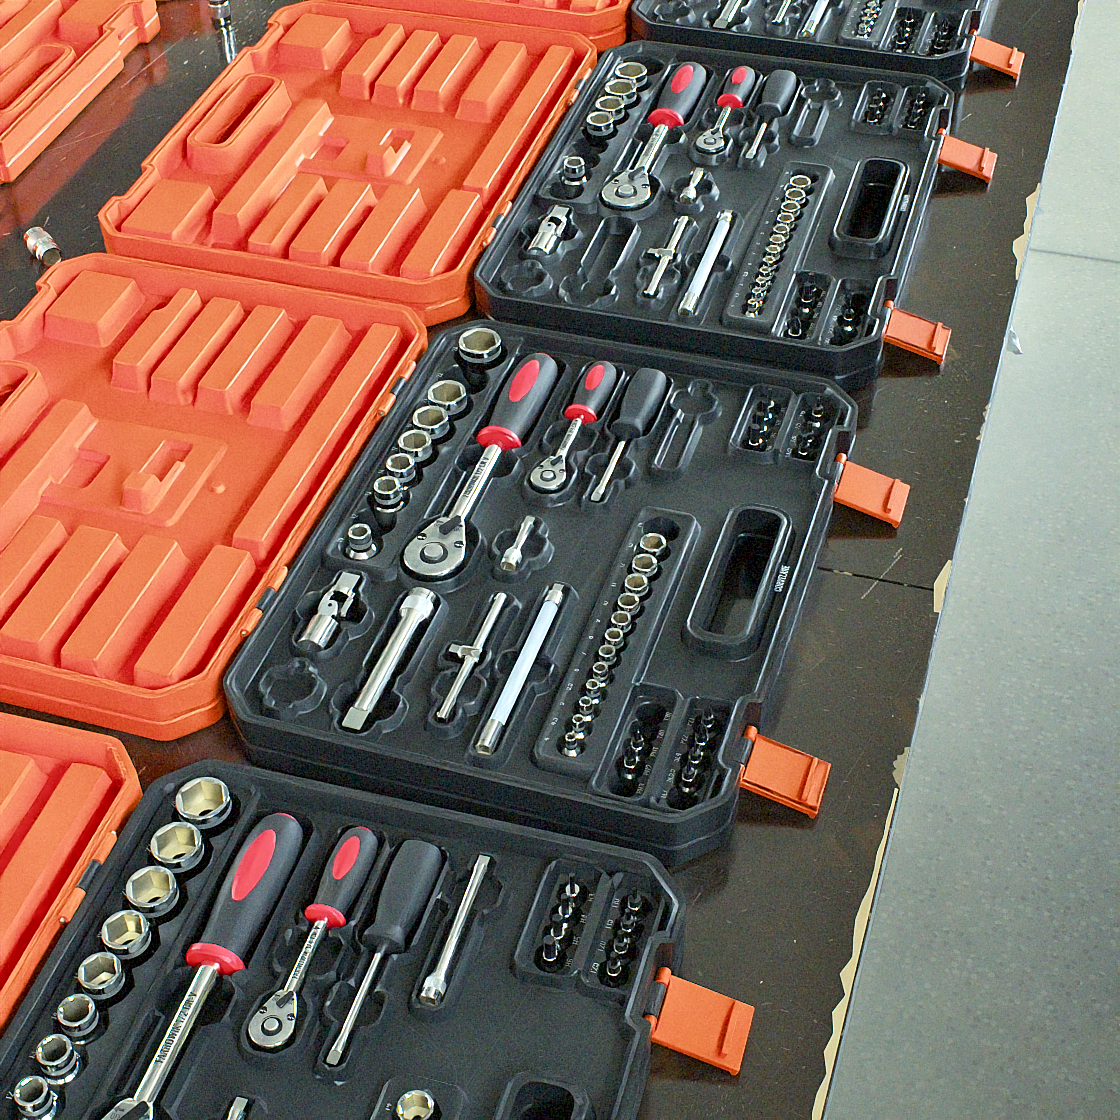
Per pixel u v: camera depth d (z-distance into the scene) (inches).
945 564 50.67
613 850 41.69
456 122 67.23
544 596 48.05
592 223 61.30
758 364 56.18
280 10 72.04
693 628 46.77
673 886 40.90
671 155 64.28
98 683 45.96
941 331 57.76
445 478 51.57
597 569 49.13
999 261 61.16
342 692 45.99
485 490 51.93
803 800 44.14
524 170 62.94
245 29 74.70
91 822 43.59
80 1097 37.85
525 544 49.93
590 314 56.81
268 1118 37.58
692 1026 39.55
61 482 53.33
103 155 67.85
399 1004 39.46
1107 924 76.84
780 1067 39.49
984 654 88.30
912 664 47.97
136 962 40.34
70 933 40.48
